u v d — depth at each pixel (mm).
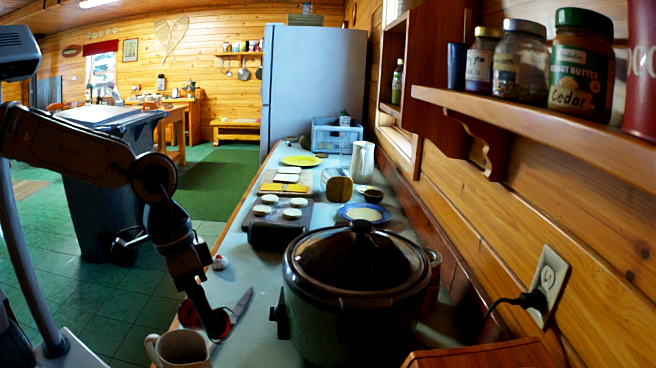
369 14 2555
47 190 3522
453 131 755
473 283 662
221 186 4129
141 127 2218
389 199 1411
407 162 1267
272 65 2356
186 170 4697
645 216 251
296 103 2449
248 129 6592
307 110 2468
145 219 428
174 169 432
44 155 318
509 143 578
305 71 2378
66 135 336
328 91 2429
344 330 481
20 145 293
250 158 5469
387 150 1754
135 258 2248
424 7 664
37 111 319
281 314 574
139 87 6110
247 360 561
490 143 575
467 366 343
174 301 1996
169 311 1894
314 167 1798
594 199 344
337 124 2507
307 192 1375
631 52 155
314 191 1449
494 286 601
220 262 838
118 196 2103
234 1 5550
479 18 673
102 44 5732
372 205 1284
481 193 694
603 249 319
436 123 748
